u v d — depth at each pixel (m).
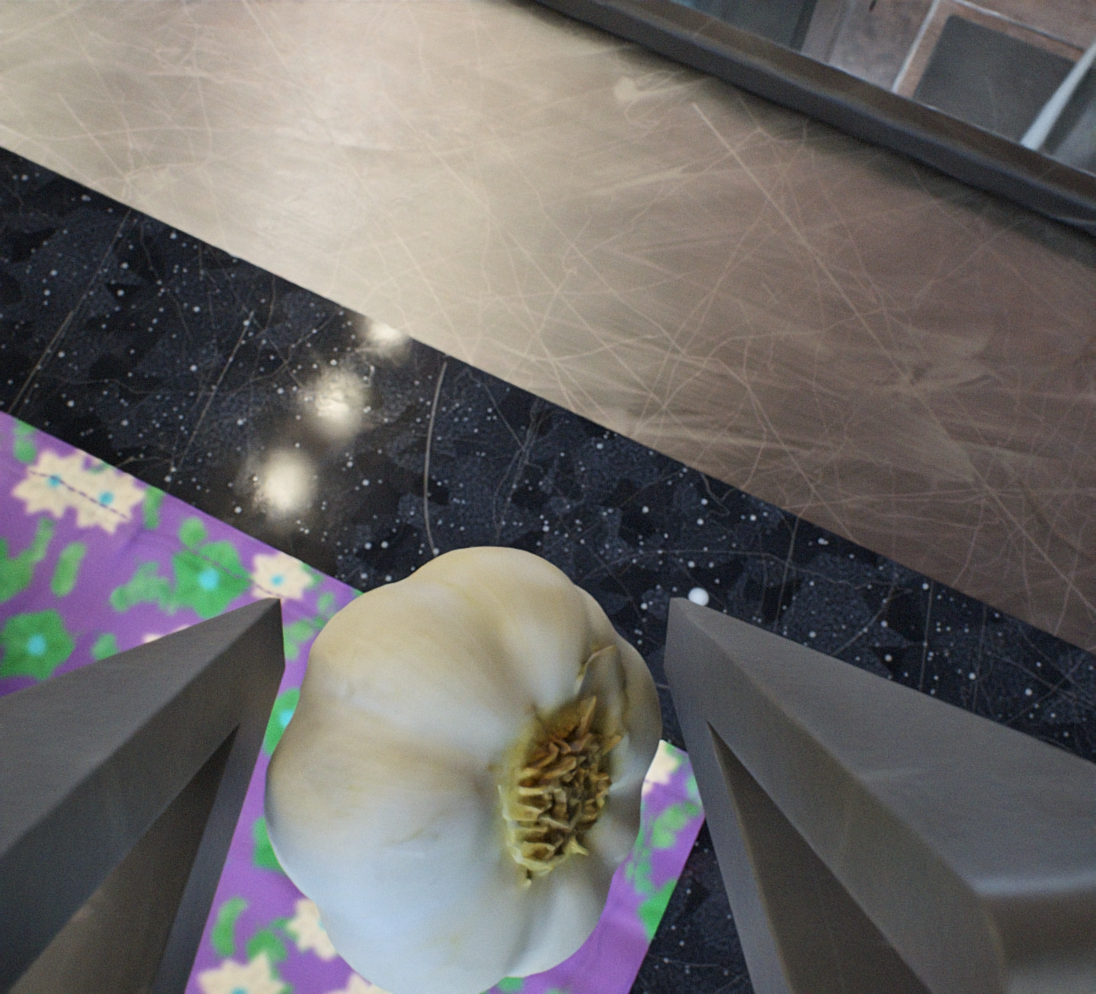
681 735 0.276
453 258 0.339
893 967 0.110
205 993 0.248
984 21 0.598
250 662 0.130
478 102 0.361
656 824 0.267
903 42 1.789
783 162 0.359
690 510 0.298
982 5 0.602
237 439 0.298
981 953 0.073
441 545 0.290
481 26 0.373
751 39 0.360
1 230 0.317
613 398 0.325
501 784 0.125
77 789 0.086
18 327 0.306
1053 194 0.348
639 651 0.283
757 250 0.346
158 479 0.292
